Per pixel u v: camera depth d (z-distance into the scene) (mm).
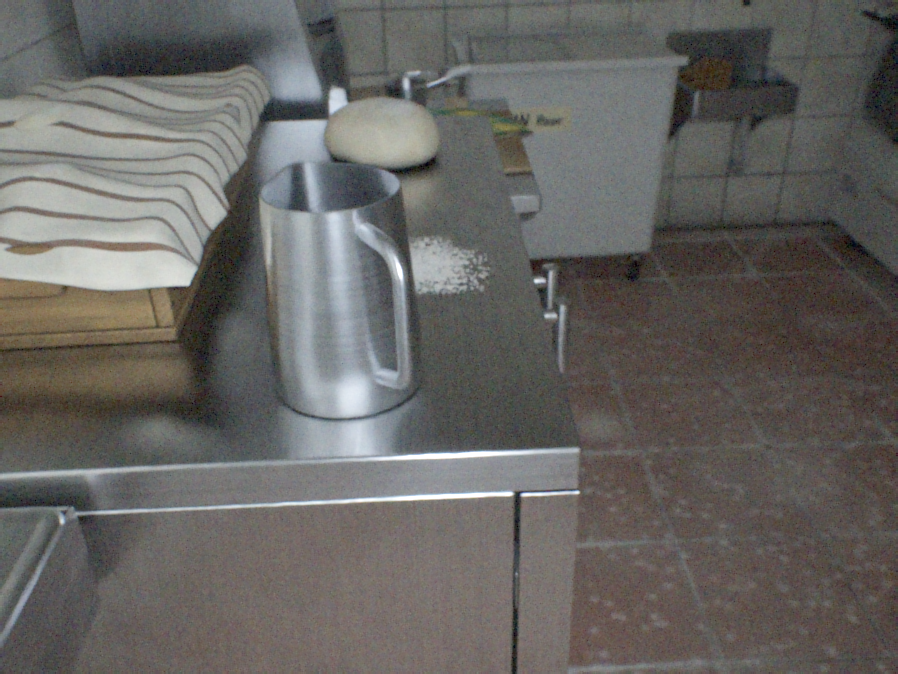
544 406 675
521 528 669
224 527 653
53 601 578
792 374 2285
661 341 2451
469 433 647
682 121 2791
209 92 1185
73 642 612
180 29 1392
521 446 631
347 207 698
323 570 679
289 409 681
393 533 662
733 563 1699
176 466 623
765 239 3047
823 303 2624
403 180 1138
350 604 700
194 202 842
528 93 2419
